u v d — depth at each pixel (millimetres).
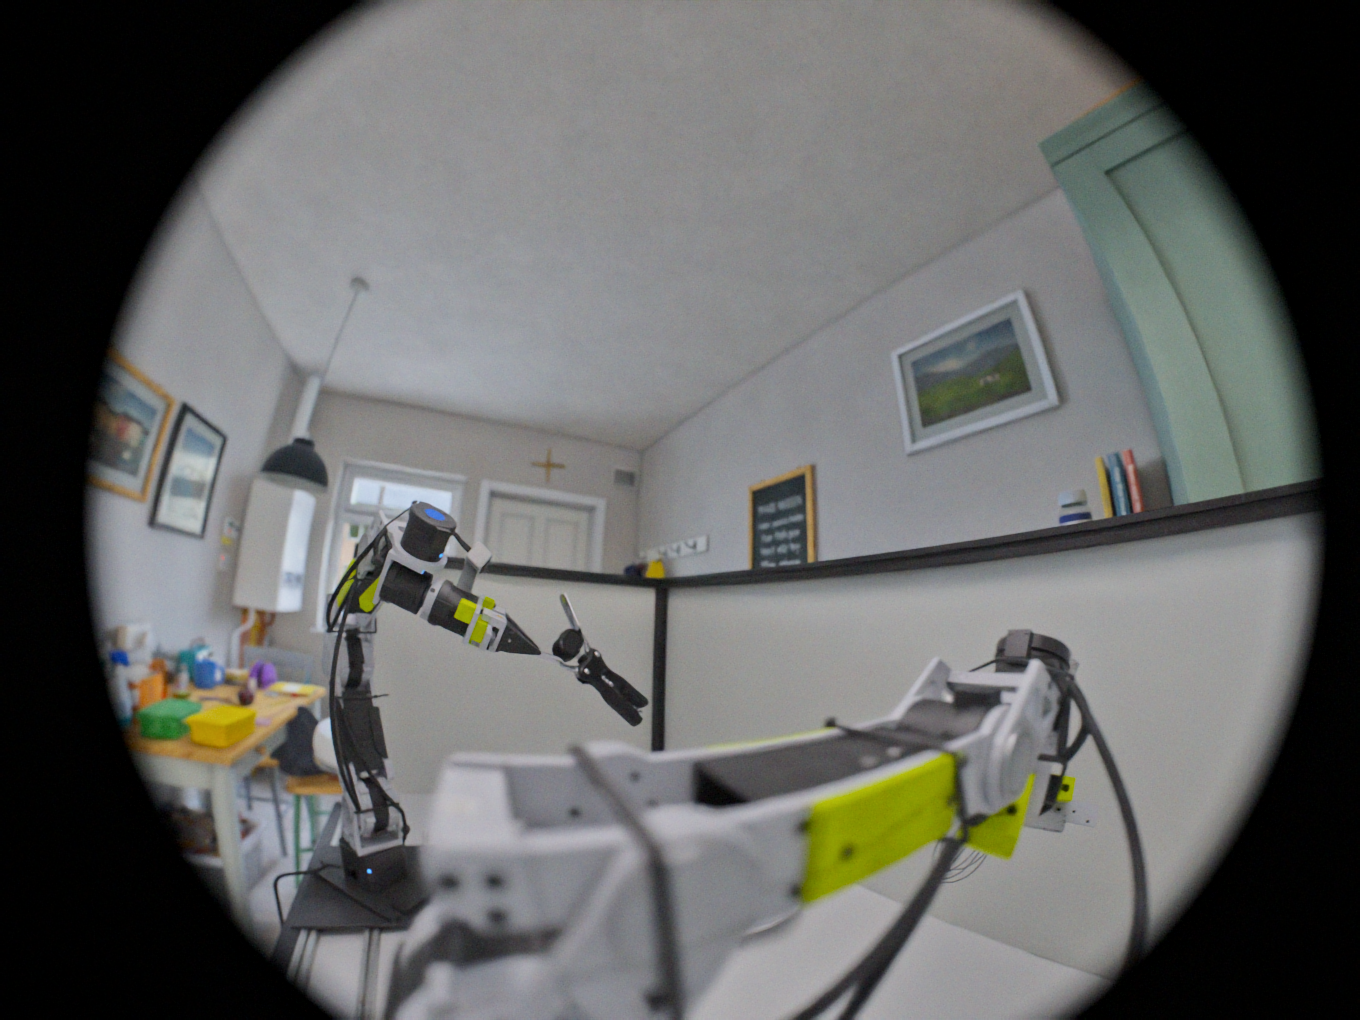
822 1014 78
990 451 1136
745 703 911
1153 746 296
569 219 1249
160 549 914
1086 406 875
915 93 731
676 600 1215
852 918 479
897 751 150
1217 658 259
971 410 1194
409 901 391
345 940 300
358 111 683
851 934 441
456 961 72
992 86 650
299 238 1049
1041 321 986
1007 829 169
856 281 1528
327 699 1973
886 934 99
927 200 1079
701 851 81
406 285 1455
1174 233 341
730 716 945
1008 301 1063
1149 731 305
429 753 825
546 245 1363
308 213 959
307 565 2054
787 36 639
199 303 902
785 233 1319
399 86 654
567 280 1568
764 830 100
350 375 2095
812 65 708
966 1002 272
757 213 1238
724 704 970
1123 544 374
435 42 570
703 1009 317
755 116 875
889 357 1512
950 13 505
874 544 1494
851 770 139
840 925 465
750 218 1262
